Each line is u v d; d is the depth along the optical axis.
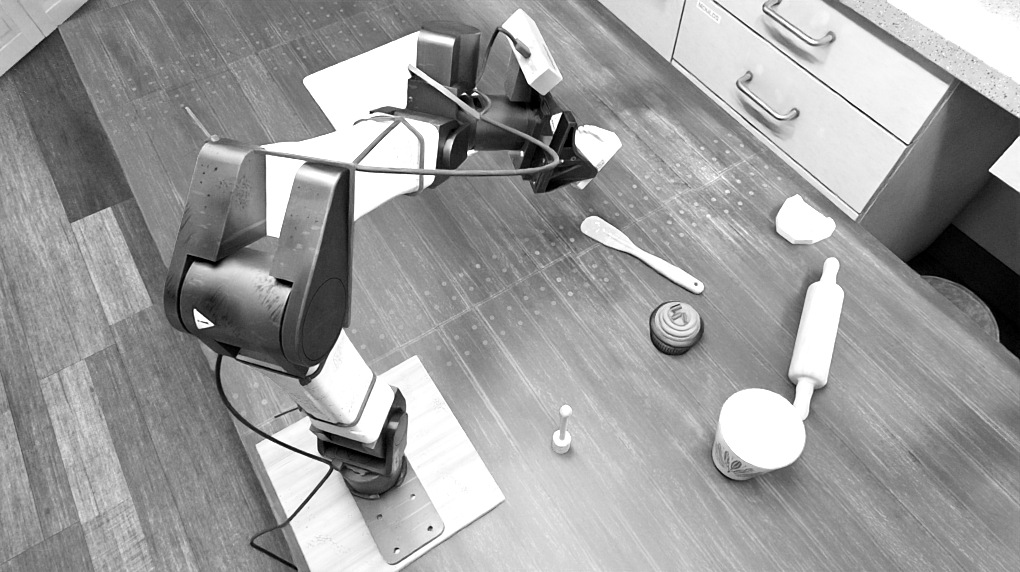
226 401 0.563
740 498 0.727
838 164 1.081
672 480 0.738
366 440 0.596
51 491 1.452
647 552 0.699
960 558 0.693
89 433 1.519
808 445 0.757
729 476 0.730
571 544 0.704
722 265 0.888
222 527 1.405
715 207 0.941
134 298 1.708
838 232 0.914
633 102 1.055
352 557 0.692
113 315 1.682
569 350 0.825
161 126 1.040
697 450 0.755
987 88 0.808
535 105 0.669
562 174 0.732
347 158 0.436
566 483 0.738
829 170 1.103
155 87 1.087
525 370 0.811
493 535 0.710
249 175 0.401
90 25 1.172
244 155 0.392
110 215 1.853
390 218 0.939
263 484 0.742
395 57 1.114
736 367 0.809
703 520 0.715
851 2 0.904
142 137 1.028
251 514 1.418
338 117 1.041
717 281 0.875
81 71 1.109
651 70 1.094
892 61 0.916
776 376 0.802
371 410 0.588
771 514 0.718
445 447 0.753
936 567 0.689
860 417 0.774
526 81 0.642
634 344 0.828
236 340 0.398
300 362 0.395
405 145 0.521
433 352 0.826
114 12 1.191
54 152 1.980
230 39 1.149
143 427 1.524
